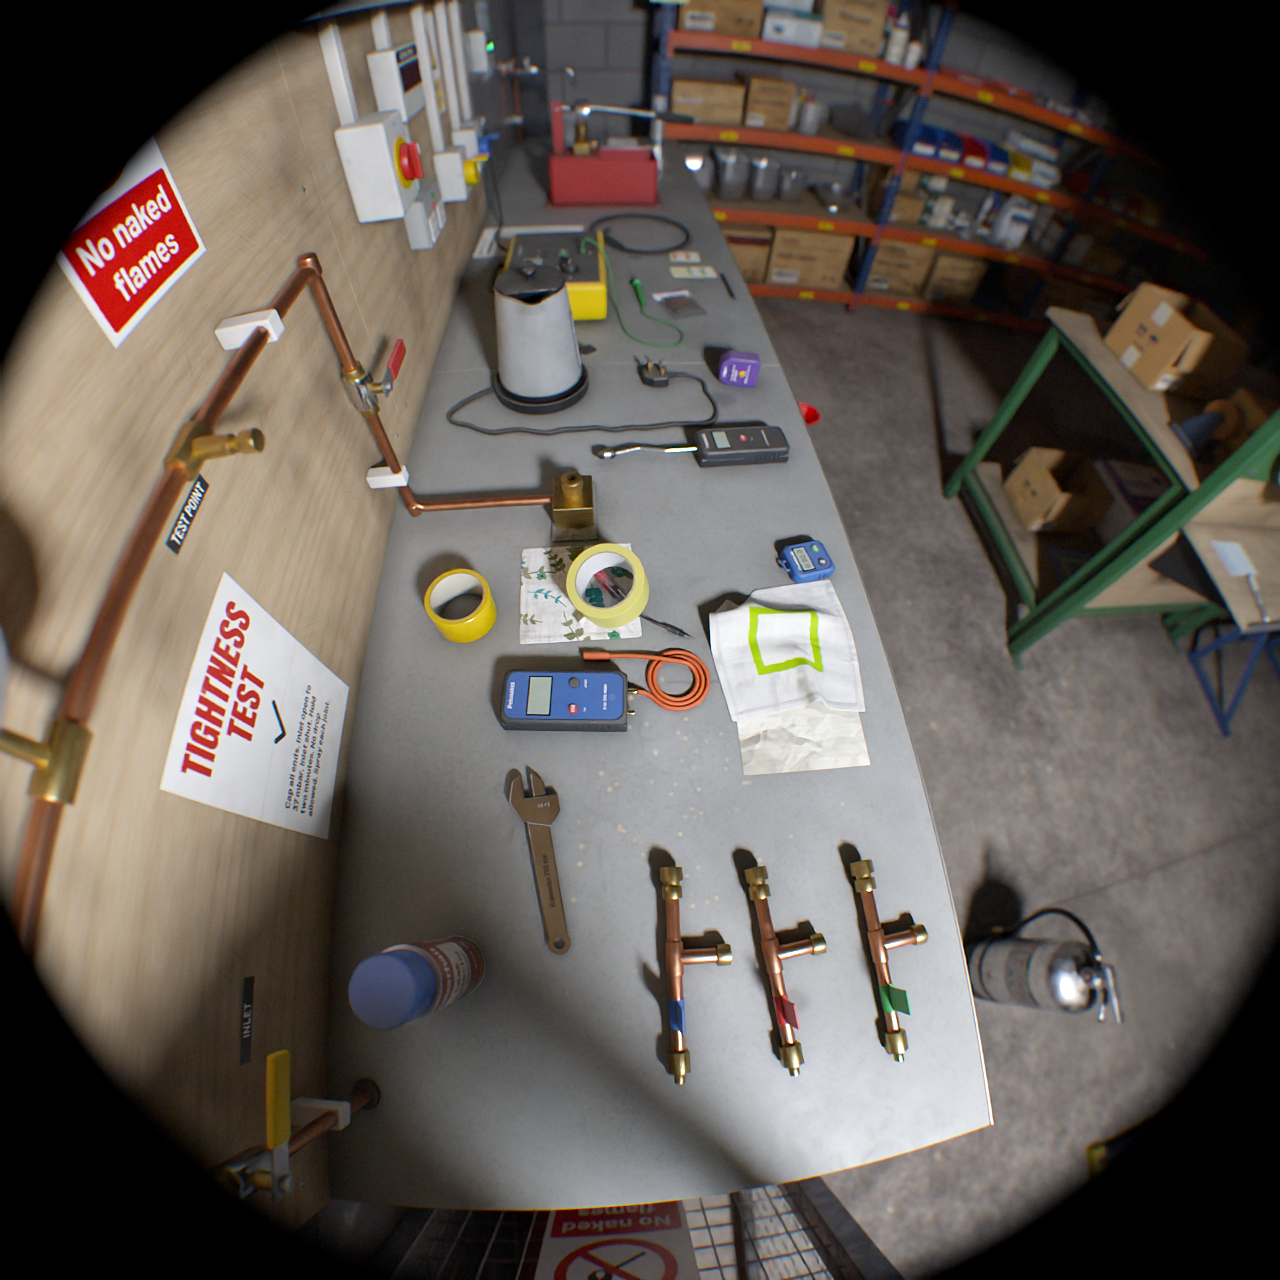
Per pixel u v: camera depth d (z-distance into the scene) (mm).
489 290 1051
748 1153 423
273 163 390
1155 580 1334
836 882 564
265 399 440
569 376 890
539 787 592
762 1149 425
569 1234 511
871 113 2044
